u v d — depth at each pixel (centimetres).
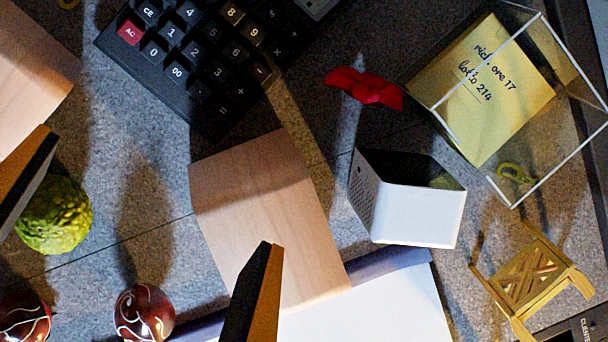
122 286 65.1
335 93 62.9
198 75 59.7
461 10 62.4
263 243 15.0
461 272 69.3
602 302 72.6
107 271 64.5
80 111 60.4
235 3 57.8
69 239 58.0
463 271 69.3
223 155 60.7
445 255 68.5
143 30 57.8
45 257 63.4
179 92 59.9
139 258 64.6
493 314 71.0
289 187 53.7
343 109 63.4
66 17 58.2
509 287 63.6
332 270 56.0
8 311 59.7
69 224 57.3
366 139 64.4
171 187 63.2
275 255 14.9
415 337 69.8
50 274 63.9
